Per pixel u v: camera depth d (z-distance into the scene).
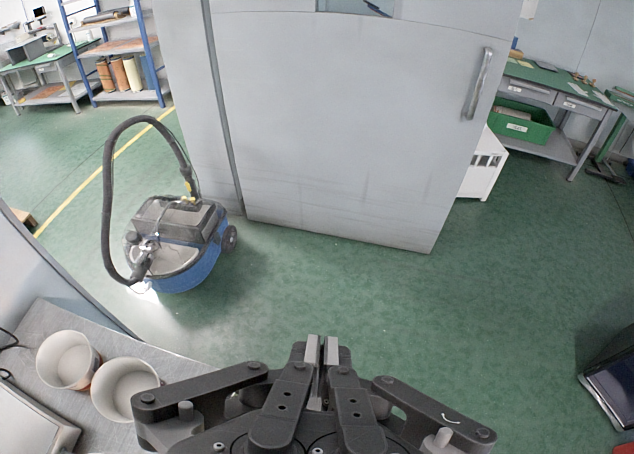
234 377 0.126
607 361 1.106
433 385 1.331
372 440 0.086
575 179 2.340
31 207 2.072
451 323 1.532
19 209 2.061
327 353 0.161
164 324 1.514
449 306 1.595
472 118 1.060
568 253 1.817
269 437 0.083
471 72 0.965
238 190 1.879
